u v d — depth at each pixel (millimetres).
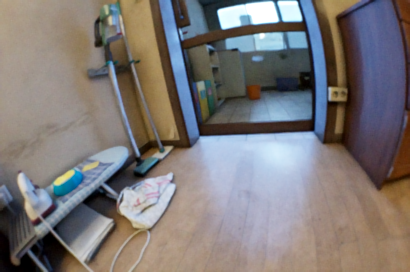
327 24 409
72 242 308
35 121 369
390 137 211
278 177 556
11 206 187
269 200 460
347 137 547
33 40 267
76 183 374
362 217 221
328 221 288
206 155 872
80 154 604
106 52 586
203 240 372
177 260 314
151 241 384
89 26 559
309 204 379
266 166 648
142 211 484
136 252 341
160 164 871
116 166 513
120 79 863
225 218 438
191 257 321
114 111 831
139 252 342
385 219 145
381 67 203
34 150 361
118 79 847
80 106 607
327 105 589
